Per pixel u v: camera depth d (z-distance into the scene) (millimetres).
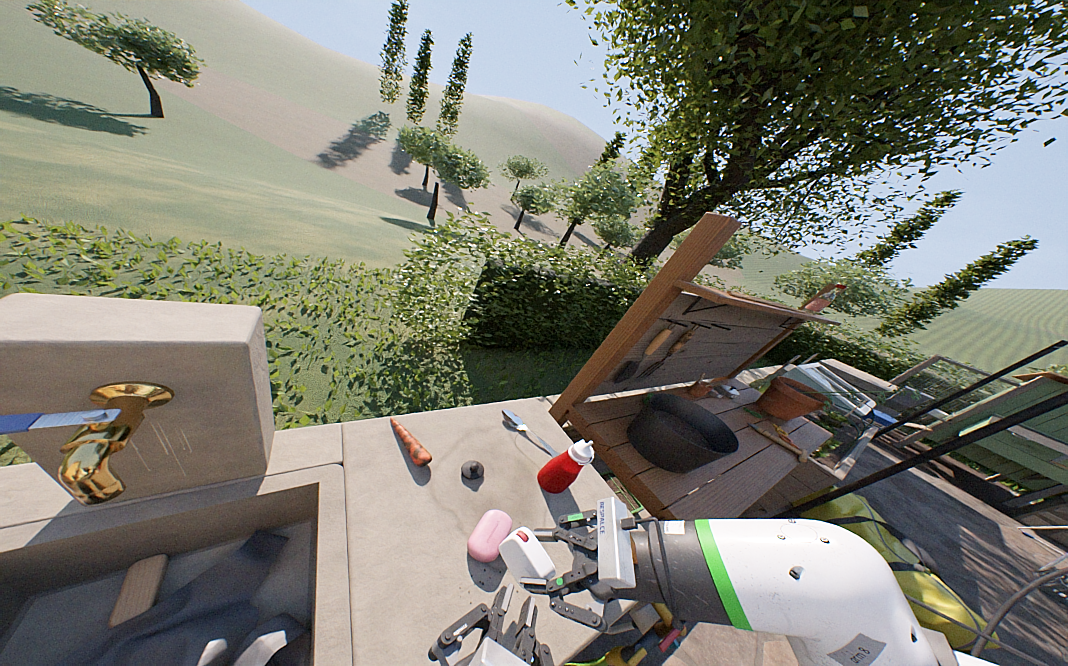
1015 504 2831
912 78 1499
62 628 374
